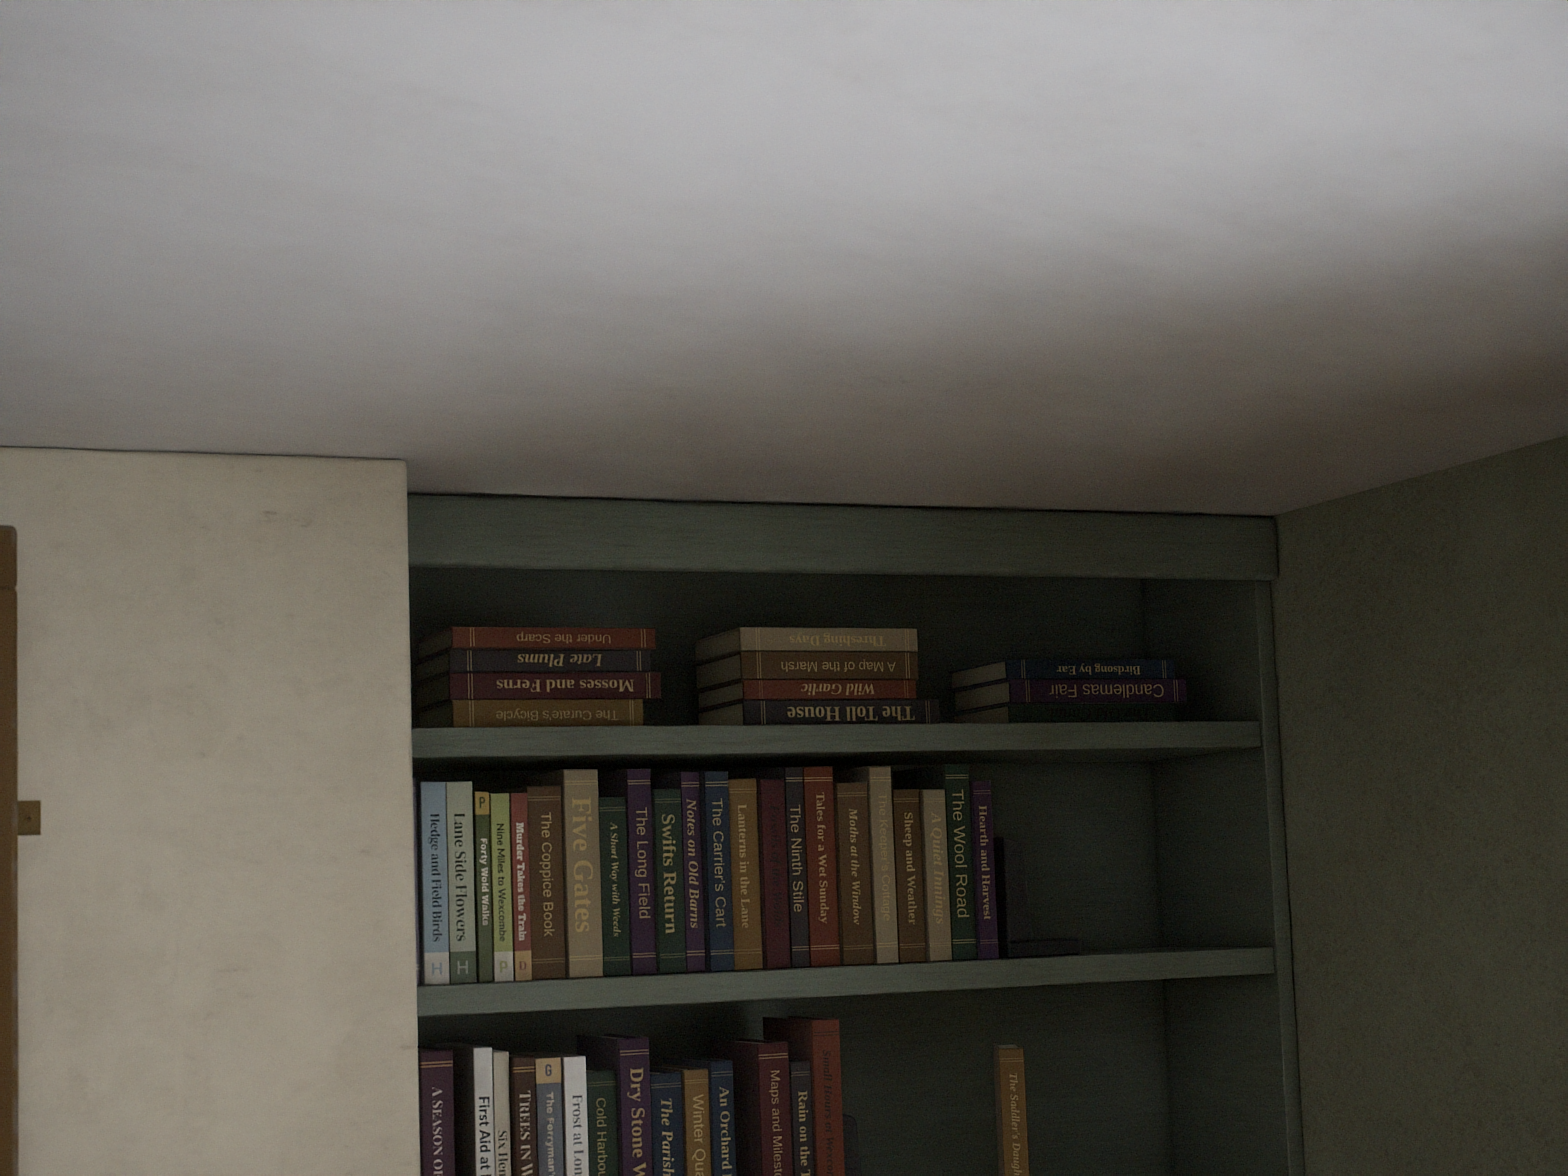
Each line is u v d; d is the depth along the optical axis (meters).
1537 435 2.396
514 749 2.504
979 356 1.959
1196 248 1.656
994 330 1.871
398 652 2.268
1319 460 2.490
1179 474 2.542
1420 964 2.594
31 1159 2.102
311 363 1.897
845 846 2.649
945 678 2.950
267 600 2.230
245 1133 2.168
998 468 2.468
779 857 2.620
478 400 2.054
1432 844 2.578
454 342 1.845
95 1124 2.124
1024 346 1.929
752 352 1.915
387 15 1.177
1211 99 1.346
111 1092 2.132
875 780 2.668
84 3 1.147
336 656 2.247
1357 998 2.691
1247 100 1.350
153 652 2.188
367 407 2.066
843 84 1.300
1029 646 2.995
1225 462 2.482
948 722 2.945
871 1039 2.862
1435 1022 2.570
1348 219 1.598
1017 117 1.365
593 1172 2.513
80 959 2.136
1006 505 2.700
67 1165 2.112
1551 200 1.571
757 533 2.600
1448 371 2.082
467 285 1.682
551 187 1.463
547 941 2.519
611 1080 2.531
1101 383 2.079
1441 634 2.569
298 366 1.905
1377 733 2.665
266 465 2.244
